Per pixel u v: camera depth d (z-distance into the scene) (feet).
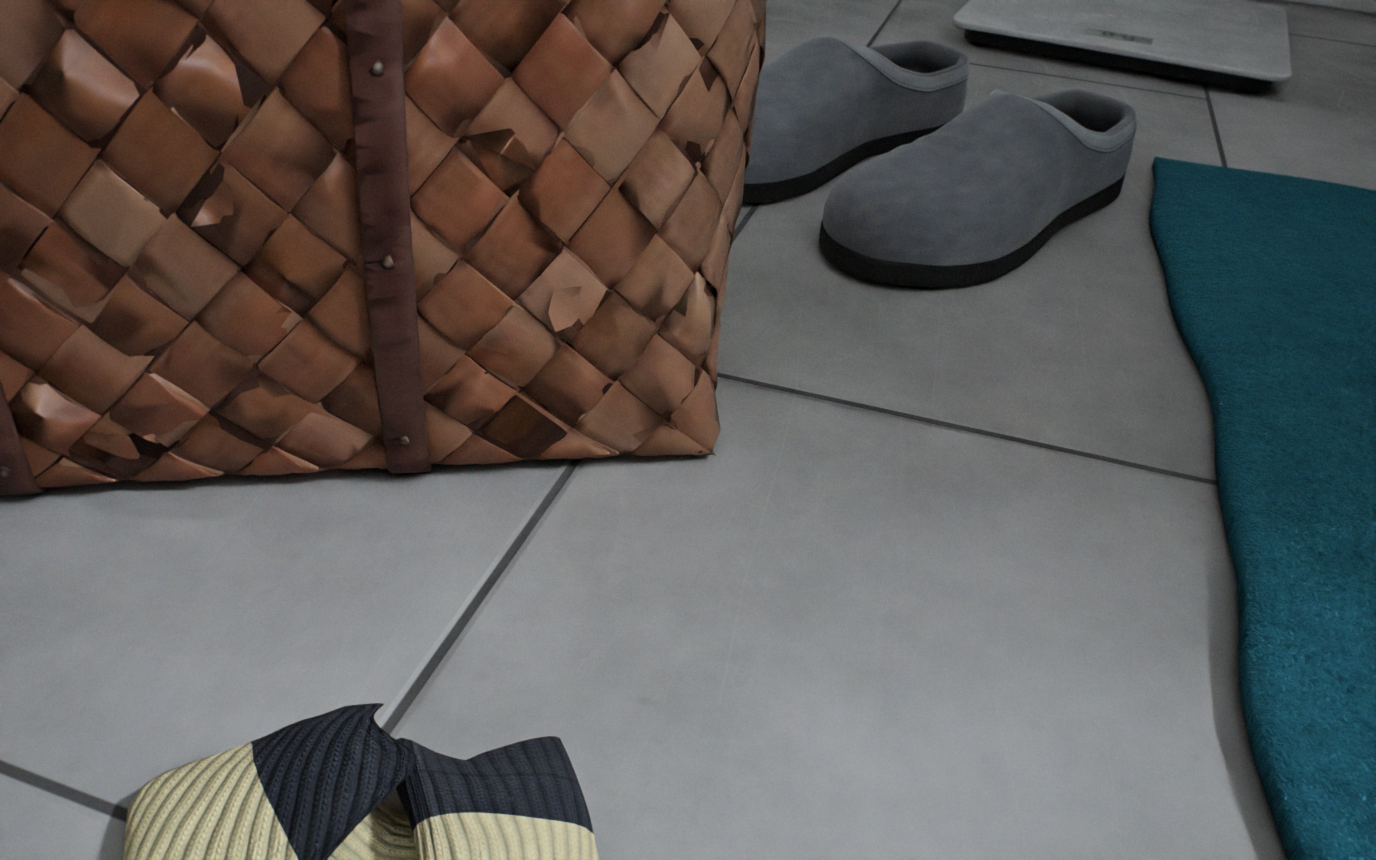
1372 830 1.052
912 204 1.977
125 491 1.439
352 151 1.194
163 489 1.446
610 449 1.516
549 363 1.419
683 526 1.440
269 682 1.186
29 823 1.026
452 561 1.361
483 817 0.934
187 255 1.225
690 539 1.419
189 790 0.991
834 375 1.768
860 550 1.417
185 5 1.077
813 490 1.517
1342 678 1.214
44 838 1.014
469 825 0.920
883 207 1.969
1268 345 1.849
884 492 1.521
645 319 1.436
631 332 1.432
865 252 1.998
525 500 1.467
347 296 1.289
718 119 1.364
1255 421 1.654
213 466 1.422
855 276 2.063
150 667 1.194
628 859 1.032
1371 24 4.017
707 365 1.509
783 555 1.402
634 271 1.395
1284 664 1.229
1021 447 1.627
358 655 1.226
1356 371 1.820
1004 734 1.178
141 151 1.147
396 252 1.258
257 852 0.914
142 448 1.383
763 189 2.286
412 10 1.132
